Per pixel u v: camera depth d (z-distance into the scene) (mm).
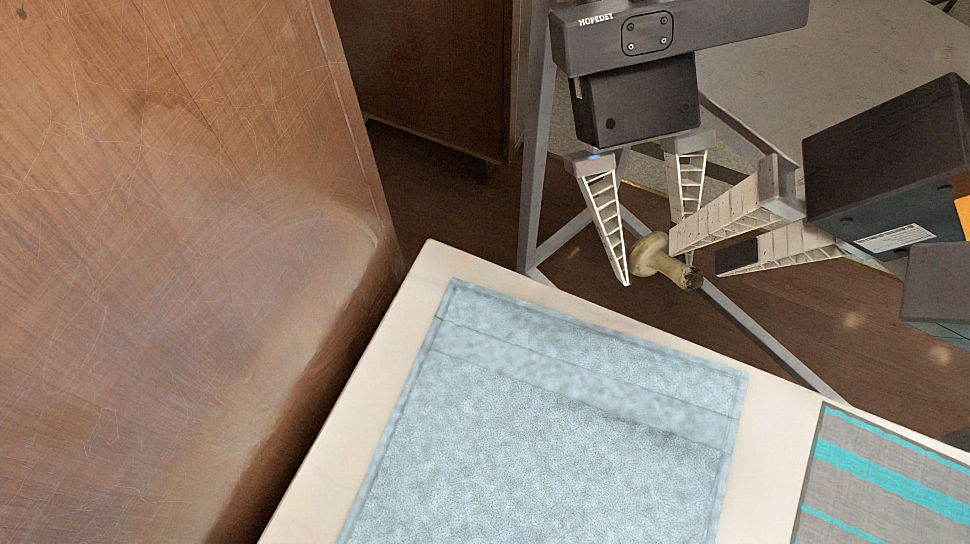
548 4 827
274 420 537
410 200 1773
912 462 568
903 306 239
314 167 444
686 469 564
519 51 1369
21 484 301
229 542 545
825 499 555
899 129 292
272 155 392
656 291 1648
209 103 323
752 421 586
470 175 1808
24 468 299
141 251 318
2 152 233
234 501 524
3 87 224
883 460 569
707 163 1819
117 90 269
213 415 441
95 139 268
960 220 279
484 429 581
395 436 579
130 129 283
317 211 471
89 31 247
